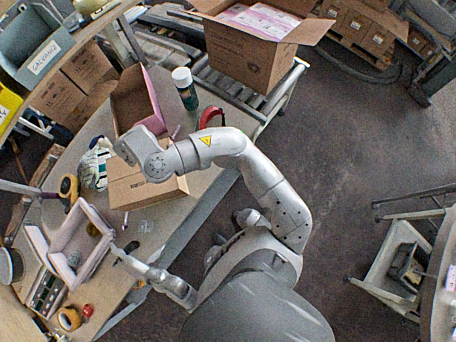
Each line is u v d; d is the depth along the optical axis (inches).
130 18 48.94
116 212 24.00
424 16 54.53
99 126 27.82
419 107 63.81
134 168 19.96
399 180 55.38
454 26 43.83
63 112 39.65
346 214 53.53
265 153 59.56
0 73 9.40
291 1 25.54
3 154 65.97
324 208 54.40
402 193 54.07
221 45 31.01
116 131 25.68
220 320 4.17
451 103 65.11
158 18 47.12
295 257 11.01
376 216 52.34
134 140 10.44
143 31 45.52
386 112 62.92
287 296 4.84
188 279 50.48
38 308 17.58
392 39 49.77
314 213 54.16
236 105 39.43
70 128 44.92
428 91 58.95
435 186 53.76
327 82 66.78
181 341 4.36
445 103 64.95
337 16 58.67
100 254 21.75
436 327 16.55
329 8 57.74
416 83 61.21
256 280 5.07
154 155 10.94
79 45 12.73
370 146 59.15
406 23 51.44
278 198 11.81
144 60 29.67
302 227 11.01
